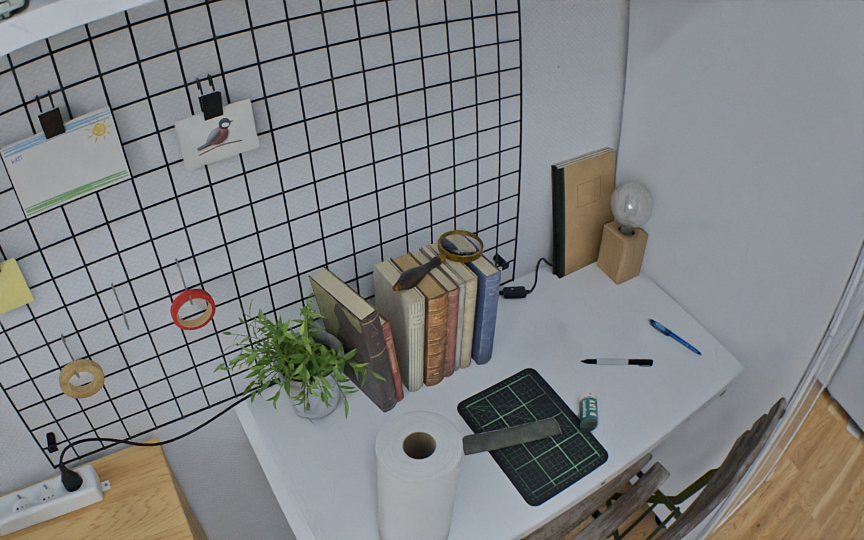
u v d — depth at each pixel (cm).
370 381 100.1
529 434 93.9
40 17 38.3
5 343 88.3
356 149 91.3
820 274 68.9
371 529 88.4
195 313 96.0
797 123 63.9
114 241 83.2
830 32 49.0
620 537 106.4
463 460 94.1
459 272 96.6
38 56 65.8
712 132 84.2
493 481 90.2
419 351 99.5
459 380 106.1
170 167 82.1
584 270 120.9
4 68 64.9
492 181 105.4
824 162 61.0
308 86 80.5
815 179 64.2
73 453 107.3
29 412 97.9
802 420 106.5
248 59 76.5
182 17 69.7
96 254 85.8
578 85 98.9
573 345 106.8
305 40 77.5
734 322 94.1
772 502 130.6
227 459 124.0
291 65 79.2
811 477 130.4
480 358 106.4
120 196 81.9
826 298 68.7
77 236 82.9
